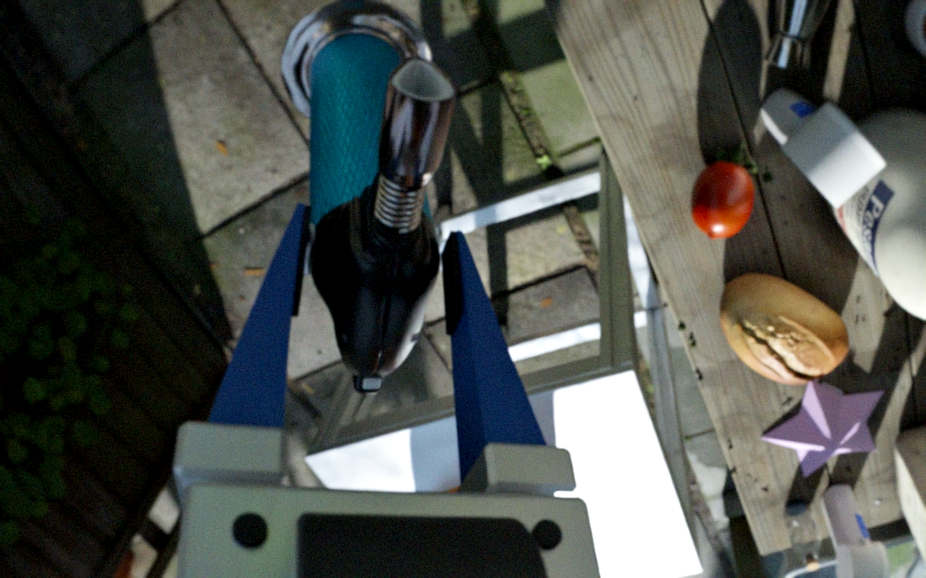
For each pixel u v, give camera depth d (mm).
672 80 512
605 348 763
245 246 1487
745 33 483
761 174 568
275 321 136
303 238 155
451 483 831
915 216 416
